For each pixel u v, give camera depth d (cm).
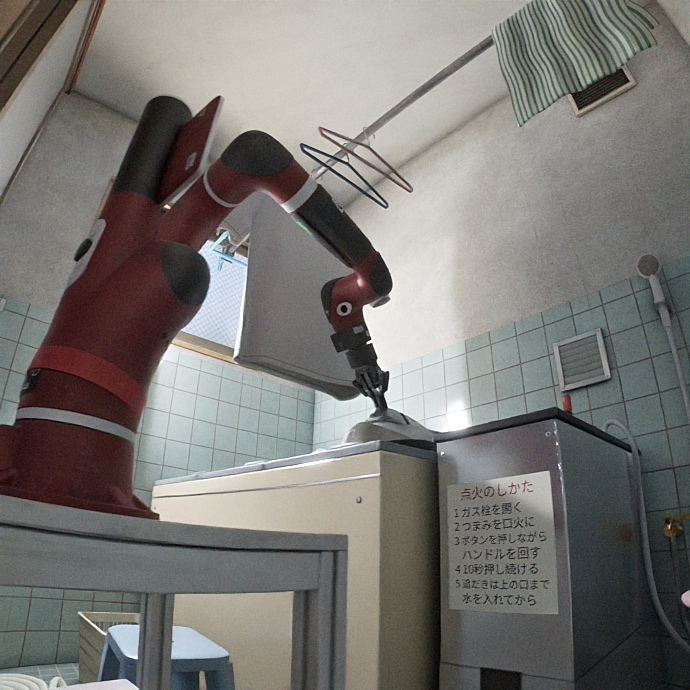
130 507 38.4
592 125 136.2
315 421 208.6
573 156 139.9
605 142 130.8
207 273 57.3
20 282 135.5
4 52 70.0
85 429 39.2
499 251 155.4
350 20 145.2
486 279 156.7
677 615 82.2
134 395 44.8
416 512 74.9
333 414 200.2
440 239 180.2
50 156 153.2
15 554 22.1
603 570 63.8
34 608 110.1
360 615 65.4
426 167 200.0
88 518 26.1
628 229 118.8
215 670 70.1
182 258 53.0
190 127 58.1
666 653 81.3
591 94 138.6
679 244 105.5
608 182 127.3
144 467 149.8
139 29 144.5
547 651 52.2
